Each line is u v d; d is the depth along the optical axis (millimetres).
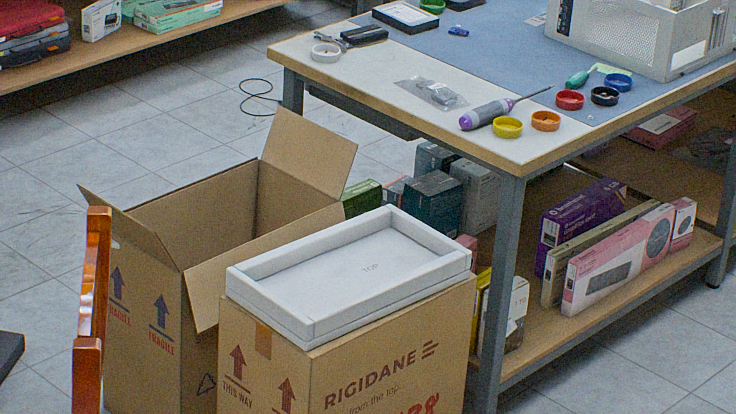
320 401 3175
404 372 3358
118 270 3524
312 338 3110
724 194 4318
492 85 3690
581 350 4129
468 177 4218
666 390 3993
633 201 4524
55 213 4571
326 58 3729
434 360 3425
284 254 3316
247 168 3828
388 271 3362
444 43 3888
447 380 3494
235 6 5439
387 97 3591
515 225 3475
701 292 4430
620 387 3991
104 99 5266
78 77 5406
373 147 5087
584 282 3934
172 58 5599
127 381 3646
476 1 4116
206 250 3829
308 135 3752
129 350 3596
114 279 3547
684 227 4257
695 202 4251
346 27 3940
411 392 3409
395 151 5073
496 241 3504
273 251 3316
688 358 4129
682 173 4703
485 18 4053
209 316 3407
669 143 4879
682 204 4236
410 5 4027
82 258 4361
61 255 4368
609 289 4057
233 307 3246
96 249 2528
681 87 3760
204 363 3525
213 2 5312
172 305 3414
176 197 3676
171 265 3354
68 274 4283
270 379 3226
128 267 3491
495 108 3495
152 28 5170
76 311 4125
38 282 4236
